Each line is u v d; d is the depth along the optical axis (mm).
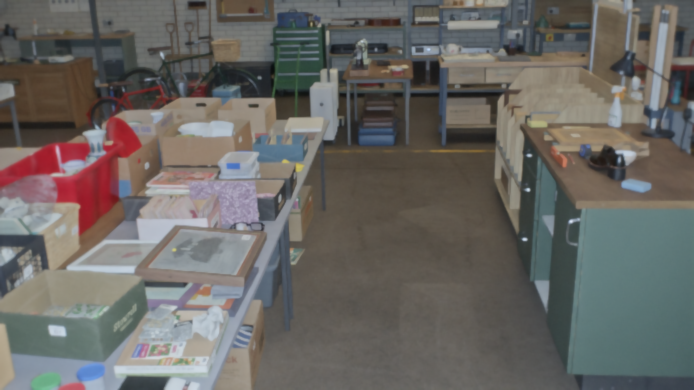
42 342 2098
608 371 2997
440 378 3182
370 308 3837
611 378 3007
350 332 3595
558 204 3182
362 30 9419
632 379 3002
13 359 2110
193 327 2219
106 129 3596
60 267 2749
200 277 2407
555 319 3242
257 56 10155
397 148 7067
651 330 2920
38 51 9850
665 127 4447
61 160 3483
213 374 2008
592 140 3447
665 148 3463
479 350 3401
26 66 8066
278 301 3942
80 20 10167
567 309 3009
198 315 2266
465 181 5973
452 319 3699
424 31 9871
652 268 2830
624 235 2793
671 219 2757
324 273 4281
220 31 10075
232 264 2527
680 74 9813
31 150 3448
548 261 3812
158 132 4011
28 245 2448
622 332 2932
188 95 8061
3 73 8119
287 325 3615
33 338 2099
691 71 9792
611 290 2874
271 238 2987
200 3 9832
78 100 8331
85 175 3054
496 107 8875
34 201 2980
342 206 5439
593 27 5143
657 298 2871
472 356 3352
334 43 10013
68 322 2052
